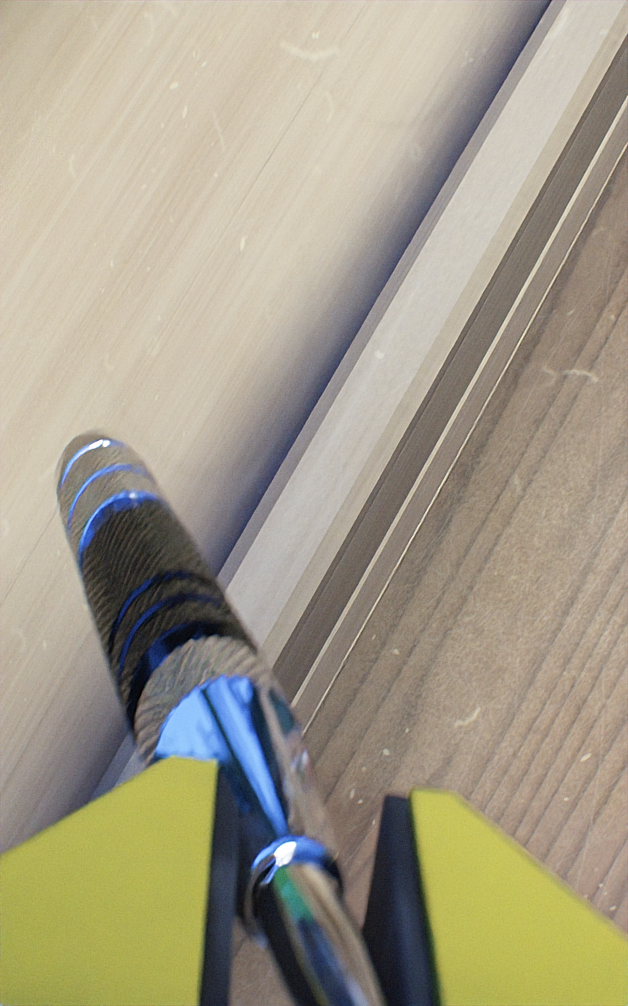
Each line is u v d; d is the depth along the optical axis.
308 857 0.098
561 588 0.429
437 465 0.357
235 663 0.119
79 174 0.423
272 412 0.408
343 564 0.270
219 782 0.104
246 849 0.098
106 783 0.243
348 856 0.415
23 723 0.392
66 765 0.389
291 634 0.250
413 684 0.425
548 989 0.085
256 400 0.408
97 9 0.433
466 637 0.427
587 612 0.428
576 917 0.094
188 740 0.111
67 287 0.416
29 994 0.076
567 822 0.416
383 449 0.253
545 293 0.416
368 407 0.253
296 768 0.107
